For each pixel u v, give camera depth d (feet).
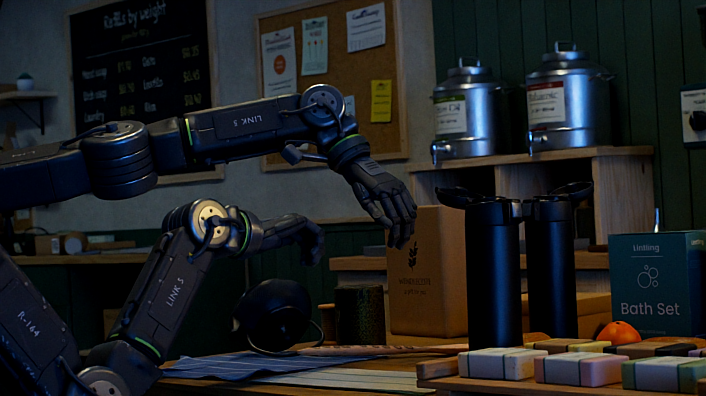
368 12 16.723
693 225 13.280
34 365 5.132
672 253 5.967
